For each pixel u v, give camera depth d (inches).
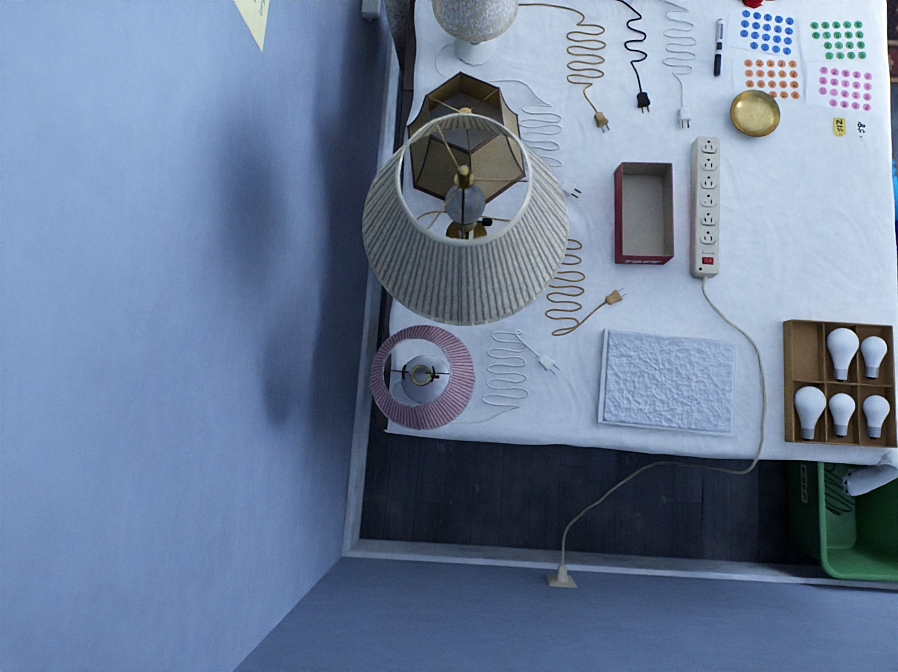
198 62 30.78
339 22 57.84
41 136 20.30
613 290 55.23
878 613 63.28
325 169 55.86
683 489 82.77
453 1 49.54
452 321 40.62
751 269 55.60
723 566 77.89
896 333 54.93
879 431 52.28
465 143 57.22
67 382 22.35
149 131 26.75
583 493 82.60
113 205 24.49
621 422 52.80
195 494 33.45
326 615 52.68
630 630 53.47
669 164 54.31
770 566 79.39
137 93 25.65
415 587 62.77
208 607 36.02
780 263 55.71
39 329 20.75
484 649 47.11
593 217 56.24
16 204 19.40
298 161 47.86
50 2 20.43
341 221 63.14
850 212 56.47
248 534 41.98
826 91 58.10
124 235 25.37
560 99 57.94
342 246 64.22
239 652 41.55
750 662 47.48
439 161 52.17
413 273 37.48
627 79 58.28
